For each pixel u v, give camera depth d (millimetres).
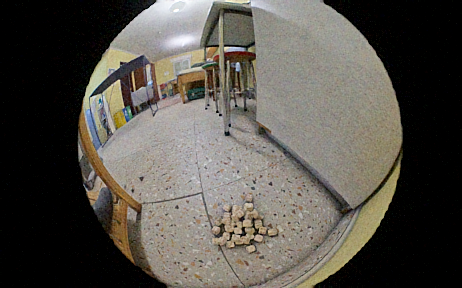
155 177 301
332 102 145
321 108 178
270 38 207
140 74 1825
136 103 1650
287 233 156
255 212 192
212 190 278
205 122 703
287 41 166
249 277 63
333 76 116
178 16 655
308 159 255
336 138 159
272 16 130
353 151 118
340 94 119
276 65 252
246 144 463
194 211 217
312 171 292
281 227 173
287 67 220
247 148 439
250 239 158
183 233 156
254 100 1214
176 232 153
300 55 162
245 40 654
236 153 416
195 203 239
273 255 112
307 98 206
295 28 114
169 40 1776
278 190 266
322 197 212
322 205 191
